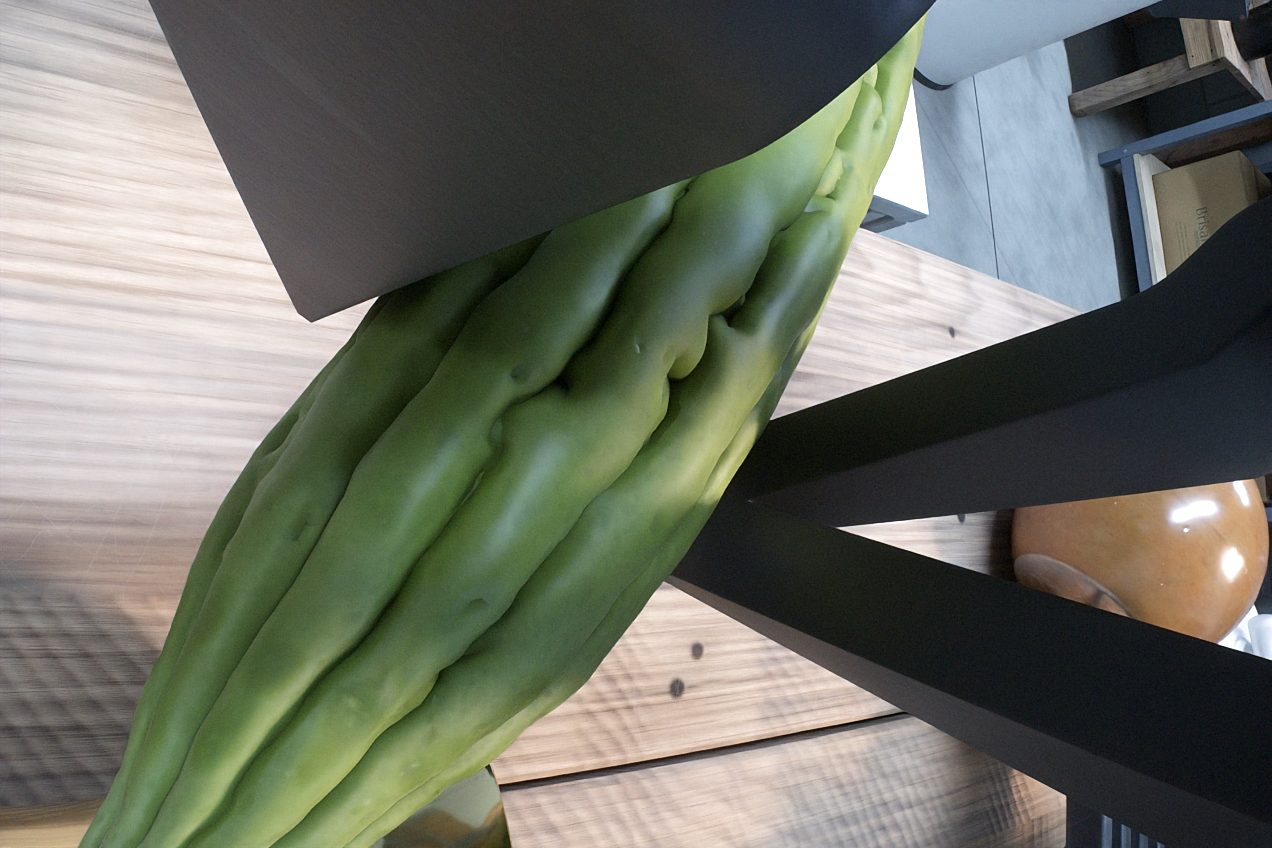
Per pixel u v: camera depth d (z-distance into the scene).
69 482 0.146
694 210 0.081
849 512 0.094
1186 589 0.262
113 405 0.152
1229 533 0.263
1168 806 0.059
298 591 0.062
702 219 0.080
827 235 0.092
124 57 0.160
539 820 0.191
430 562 0.065
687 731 0.220
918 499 0.091
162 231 0.161
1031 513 0.295
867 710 0.262
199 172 0.167
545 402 0.070
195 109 0.168
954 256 2.101
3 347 0.142
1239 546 0.263
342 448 0.067
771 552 0.089
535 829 0.190
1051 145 2.549
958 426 0.084
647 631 0.217
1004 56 2.019
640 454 0.076
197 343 0.163
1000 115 2.372
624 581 0.073
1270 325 0.072
